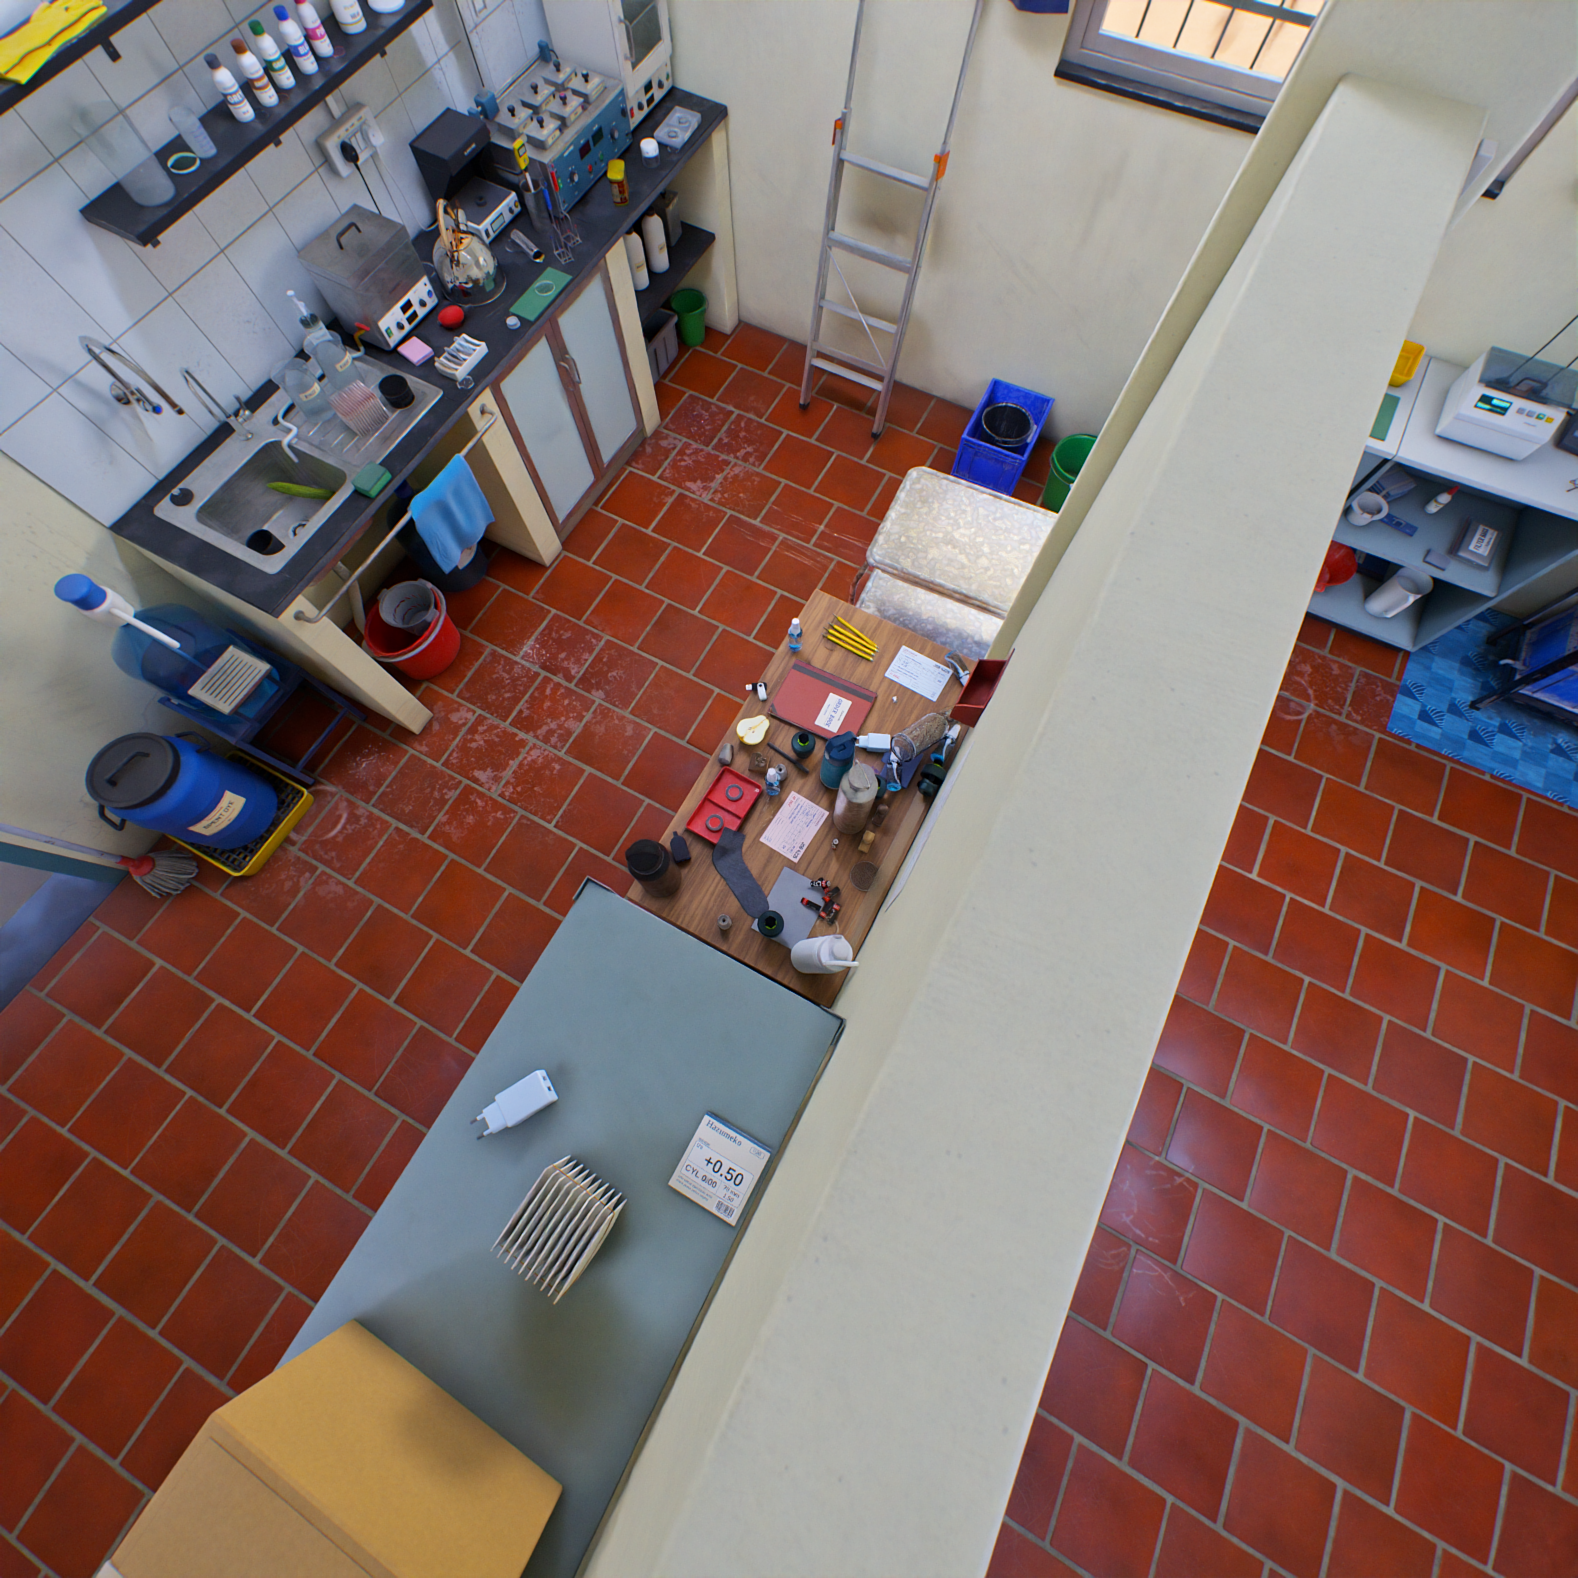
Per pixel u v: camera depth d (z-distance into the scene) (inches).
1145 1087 92.70
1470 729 109.70
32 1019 95.82
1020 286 109.23
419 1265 30.31
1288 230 25.43
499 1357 29.23
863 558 120.53
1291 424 22.50
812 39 96.21
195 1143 90.68
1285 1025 95.28
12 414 70.54
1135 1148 90.33
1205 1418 81.25
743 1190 30.98
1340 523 102.42
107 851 98.32
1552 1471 79.95
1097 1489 79.15
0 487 72.32
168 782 86.32
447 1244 30.56
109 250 71.50
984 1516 13.53
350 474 83.94
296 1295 85.27
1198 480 21.78
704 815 67.18
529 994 34.04
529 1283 30.07
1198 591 20.43
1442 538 101.44
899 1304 14.62
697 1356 24.72
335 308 87.72
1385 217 25.59
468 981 97.28
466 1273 30.20
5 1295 85.55
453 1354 29.27
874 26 91.96
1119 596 20.38
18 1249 87.08
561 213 97.83
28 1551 77.70
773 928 60.94
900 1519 13.51
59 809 90.53
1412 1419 81.44
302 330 89.93
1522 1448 80.65
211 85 72.93
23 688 81.43
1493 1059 93.97
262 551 85.34
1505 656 113.93
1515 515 102.66
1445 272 86.10
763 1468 13.75
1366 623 112.17
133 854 101.79
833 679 71.45
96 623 84.68
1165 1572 77.00
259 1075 93.31
